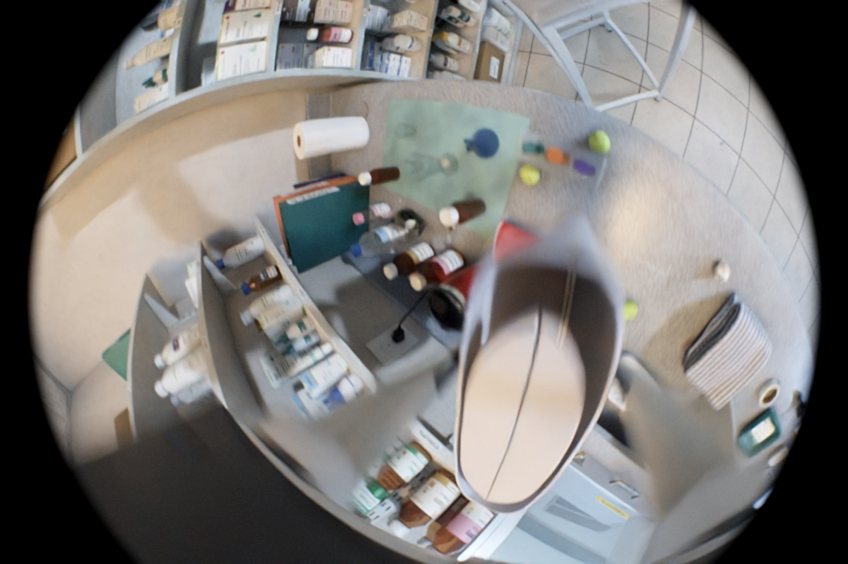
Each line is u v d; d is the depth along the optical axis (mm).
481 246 512
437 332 640
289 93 492
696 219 161
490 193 428
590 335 112
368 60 515
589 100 457
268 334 397
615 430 412
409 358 594
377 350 592
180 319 504
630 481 304
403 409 60
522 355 67
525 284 123
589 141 232
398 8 363
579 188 301
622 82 438
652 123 456
